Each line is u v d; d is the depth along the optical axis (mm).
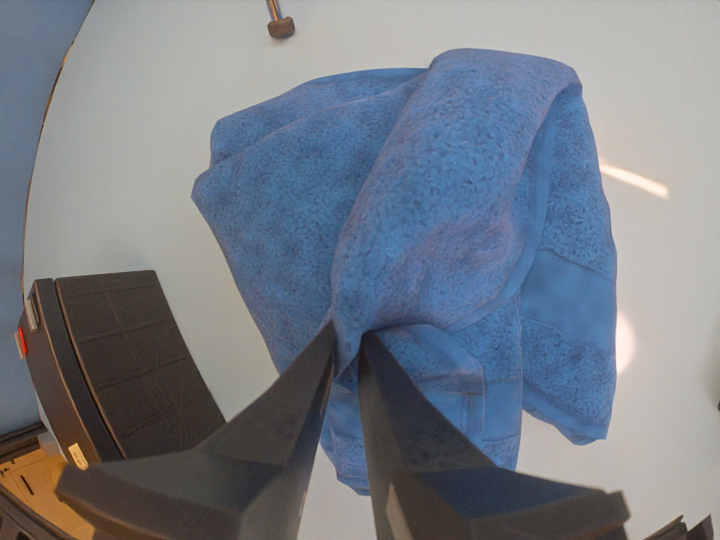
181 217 194
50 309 118
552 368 123
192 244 192
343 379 101
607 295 109
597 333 110
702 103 101
